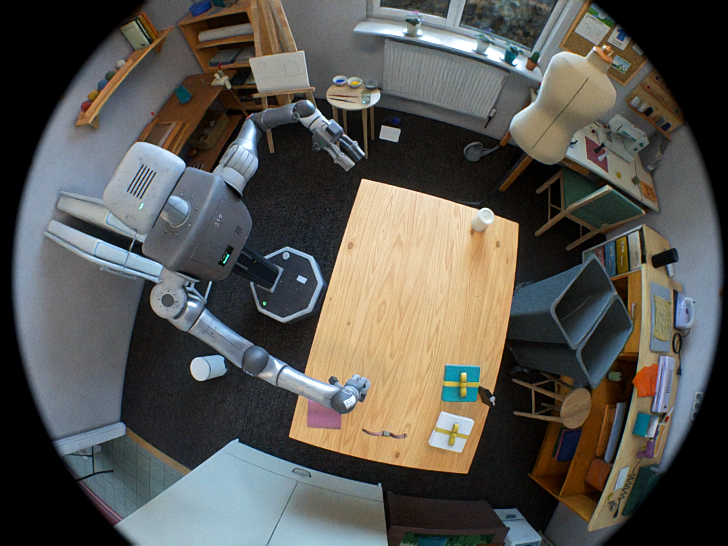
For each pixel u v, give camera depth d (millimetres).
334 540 888
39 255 818
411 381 976
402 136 2223
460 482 1597
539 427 1678
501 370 1792
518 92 1627
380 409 952
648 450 744
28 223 698
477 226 1069
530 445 1646
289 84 1497
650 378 909
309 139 2214
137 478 1493
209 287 1829
